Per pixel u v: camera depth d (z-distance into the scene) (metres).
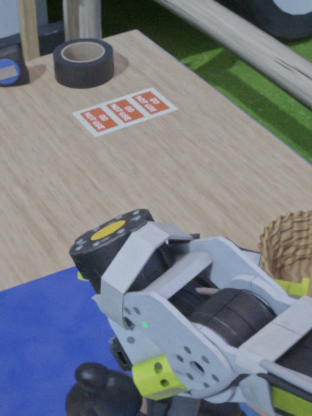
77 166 1.257
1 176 1.241
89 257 0.511
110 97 1.419
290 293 0.603
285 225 1.042
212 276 0.533
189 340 0.467
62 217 1.160
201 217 1.155
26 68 1.456
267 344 0.437
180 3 1.720
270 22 3.018
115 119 1.360
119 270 0.497
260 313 0.479
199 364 0.486
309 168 1.244
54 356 0.951
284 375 0.411
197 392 0.479
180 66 1.504
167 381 0.532
